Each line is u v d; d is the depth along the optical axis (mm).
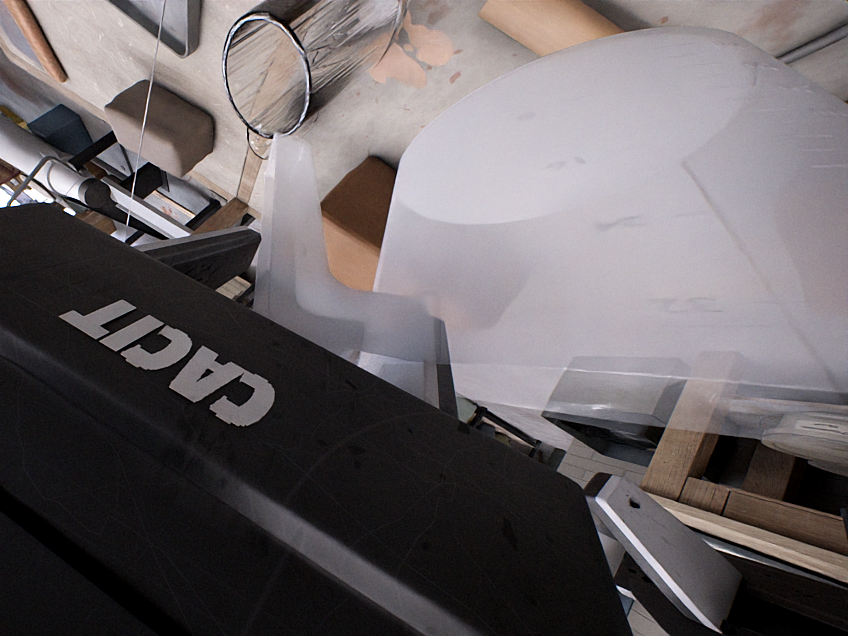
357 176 292
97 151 618
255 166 422
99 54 375
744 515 685
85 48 378
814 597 89
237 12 251
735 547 722
